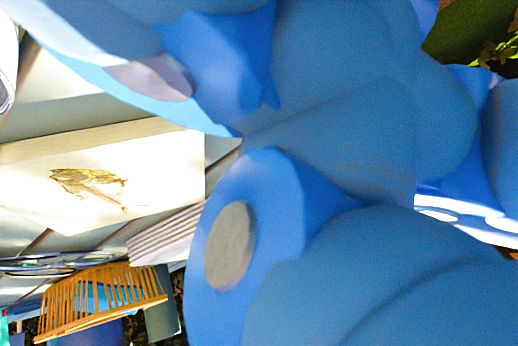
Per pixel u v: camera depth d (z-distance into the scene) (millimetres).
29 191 188
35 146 161
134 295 488
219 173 297
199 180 261
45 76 129
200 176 253
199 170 241
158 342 3404
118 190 229
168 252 397
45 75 129
